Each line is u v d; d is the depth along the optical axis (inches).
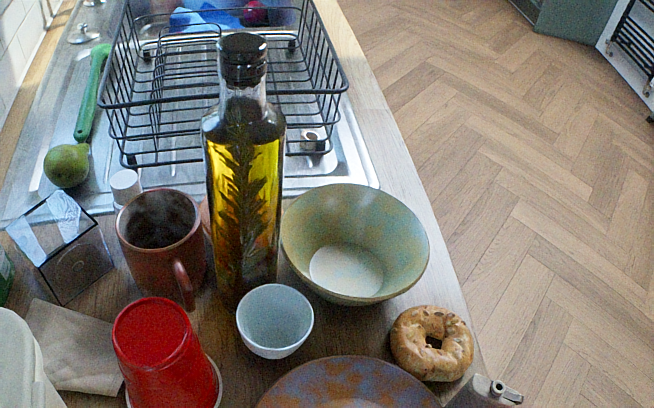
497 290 64.34
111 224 21.78
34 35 29.18
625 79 99.08
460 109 83.16
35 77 27.88
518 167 76.53
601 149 82.02
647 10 83.17
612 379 58.84
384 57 90.38
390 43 93.61
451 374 18.00
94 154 24.22
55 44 29.98
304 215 19.78
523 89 89.23
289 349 16.80
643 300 65.22
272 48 27.73
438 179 73.53
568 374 58.98
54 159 21.07
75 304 19.84
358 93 26.91
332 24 31.19
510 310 62.98
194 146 23.03
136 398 15.92
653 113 87.85
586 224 71.55
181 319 14.53
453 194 72.19
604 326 62.61
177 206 18.56
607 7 94.10
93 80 25.58
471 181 73.87
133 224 18.51
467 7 108.00
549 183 75.35
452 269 21.17
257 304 18.25
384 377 18.14
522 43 100.53
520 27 105.47
